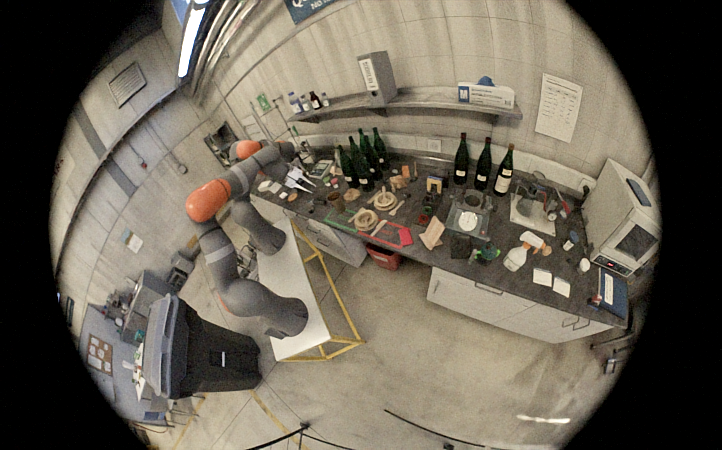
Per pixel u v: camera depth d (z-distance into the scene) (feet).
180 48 2.248
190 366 2.124
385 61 2.079
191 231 9.323
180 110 6.259
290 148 4.060
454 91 2.151
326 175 4.604
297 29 2.250
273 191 4.925
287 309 2.552
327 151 5.261
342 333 4.686
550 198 1.821
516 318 2.326
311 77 3.319
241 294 1.849
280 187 4.961
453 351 3.457
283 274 3.628
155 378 1.108
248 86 4.431
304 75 3.338
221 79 4.605
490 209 2.501
